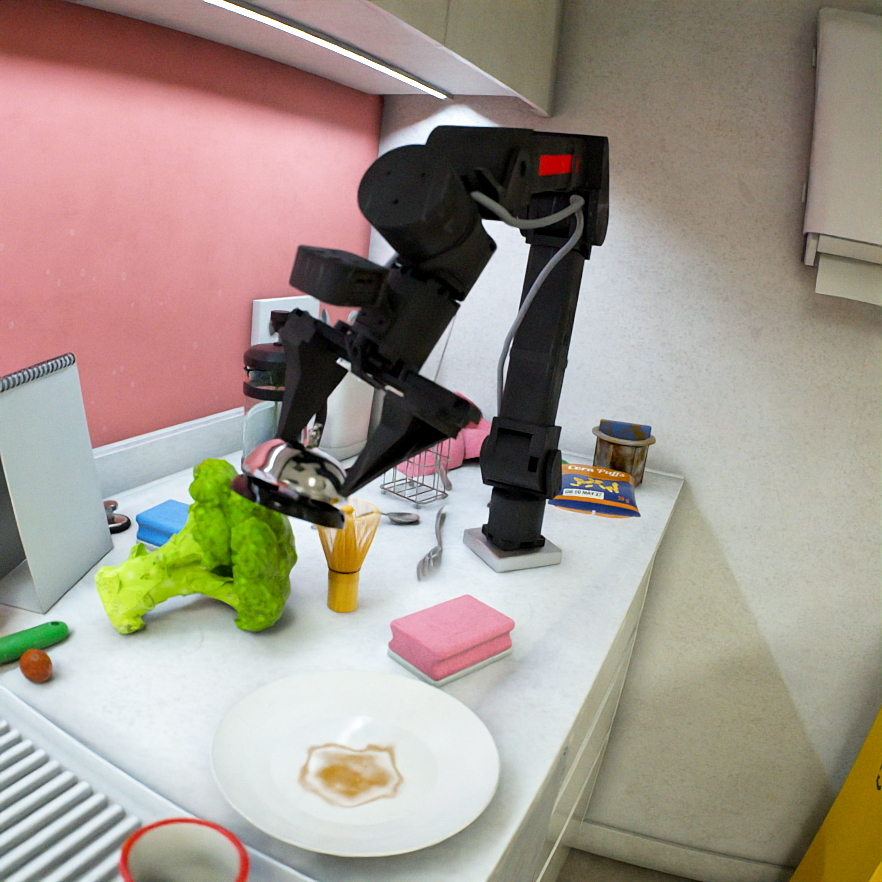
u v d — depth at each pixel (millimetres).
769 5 930
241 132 928
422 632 566
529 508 769
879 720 922
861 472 1022
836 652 1084
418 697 512
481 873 366
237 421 1035
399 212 420
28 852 307
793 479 1072
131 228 795
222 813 388
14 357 681
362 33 778
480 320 1245
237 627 602
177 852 301
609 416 1183
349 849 356
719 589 1157
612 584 758
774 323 1041
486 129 490
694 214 1060
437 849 383
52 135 655
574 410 1206
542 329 729
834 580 1069
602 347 1165
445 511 919
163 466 908
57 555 598
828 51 821
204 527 540
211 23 740
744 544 1125
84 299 755
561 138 617
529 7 921
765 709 1156
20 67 590
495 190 490
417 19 663
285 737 463
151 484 890
